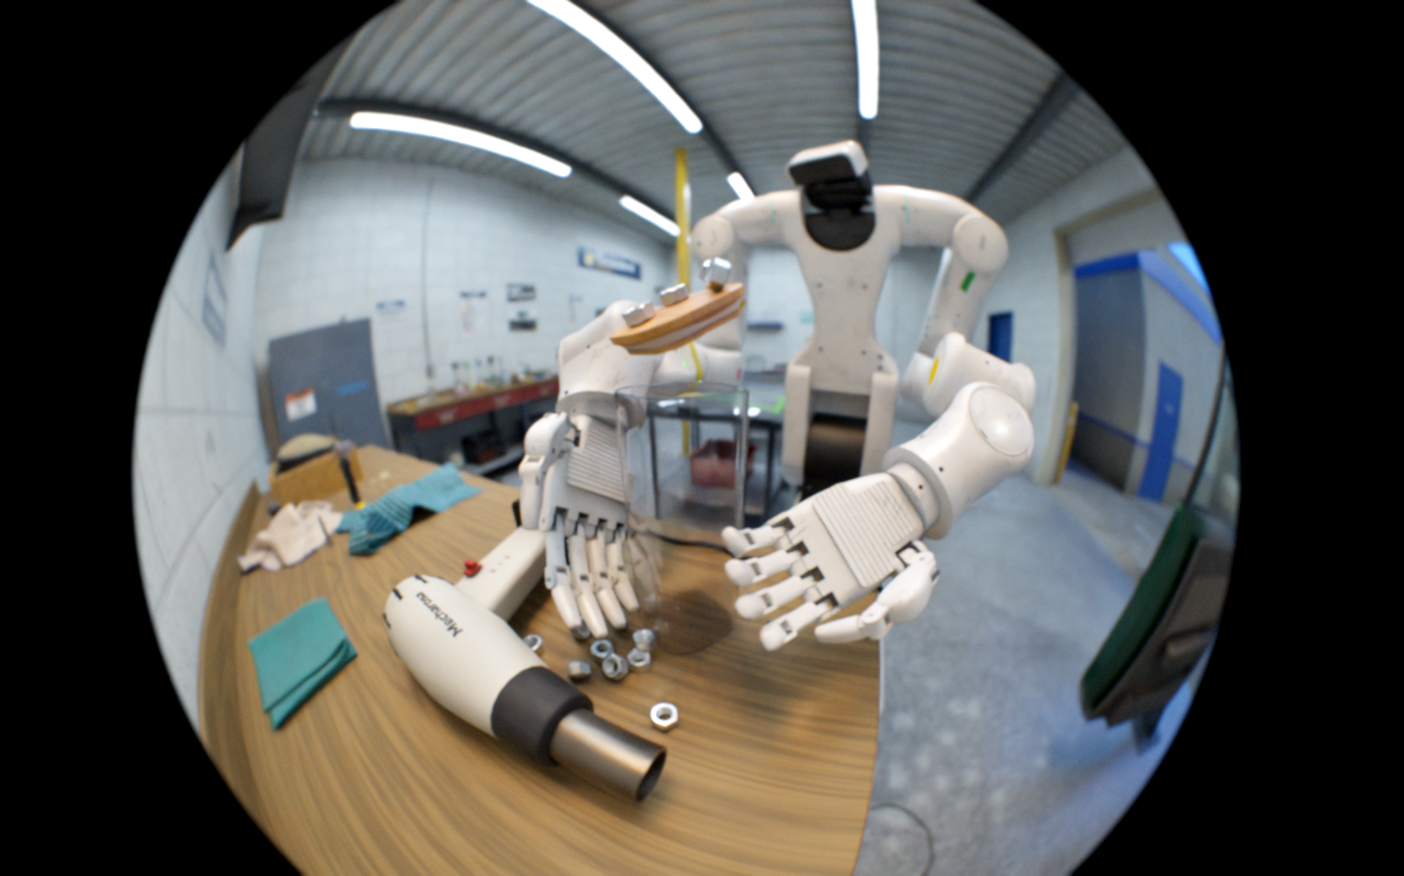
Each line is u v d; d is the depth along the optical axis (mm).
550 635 267
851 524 202
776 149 2365
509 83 1027
